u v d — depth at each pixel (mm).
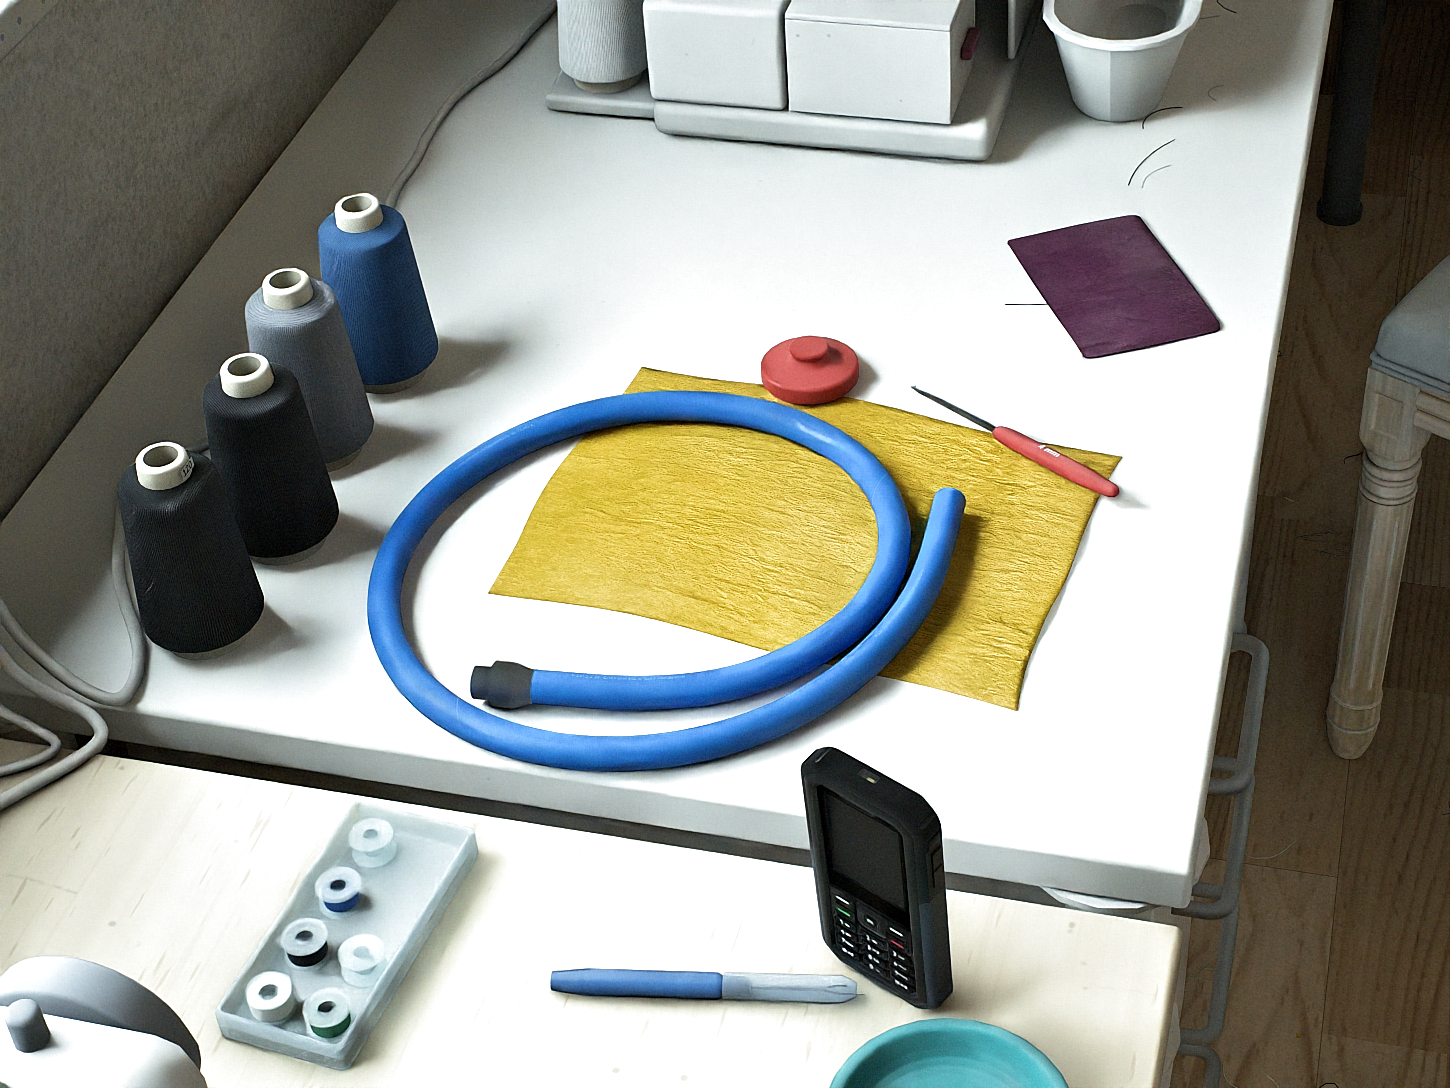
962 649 1161
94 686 1178
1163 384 1314
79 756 1133
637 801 1112
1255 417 1288
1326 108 2937
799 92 1487
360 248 1285
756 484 1268
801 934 1032
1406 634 2220
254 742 1157
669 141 1540
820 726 1128
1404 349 1804
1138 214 1444
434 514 1249
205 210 1532
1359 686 2032
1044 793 1087
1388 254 2691
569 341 1378
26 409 1352
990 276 1403
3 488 1338
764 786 1101
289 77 1627
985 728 1121
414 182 1520
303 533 1223
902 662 1157
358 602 1215
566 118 1570
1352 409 2481
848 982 1011
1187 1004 1910
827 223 1456
